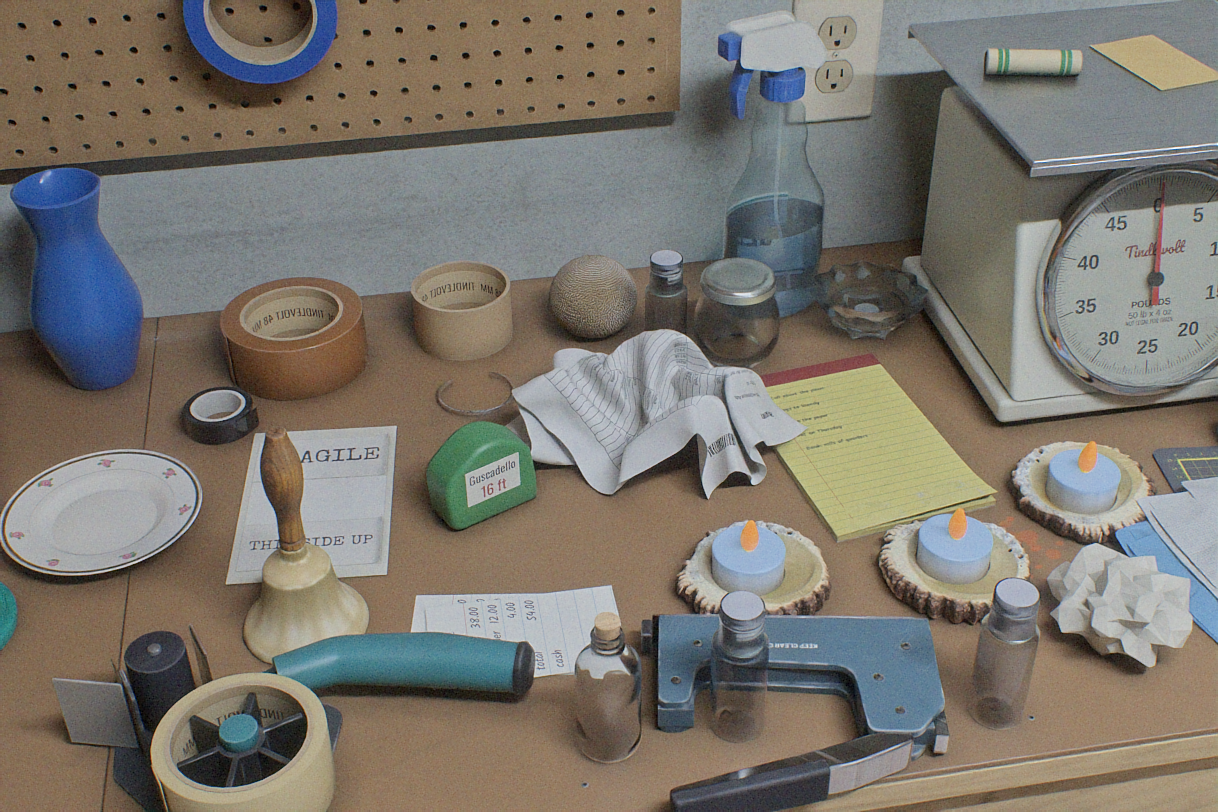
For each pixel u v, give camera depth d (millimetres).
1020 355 1144
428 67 1218
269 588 970
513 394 1138
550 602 1023
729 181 1357
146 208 1270
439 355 1266
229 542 1079
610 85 1256
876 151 1366
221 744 858
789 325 1303
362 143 1271
